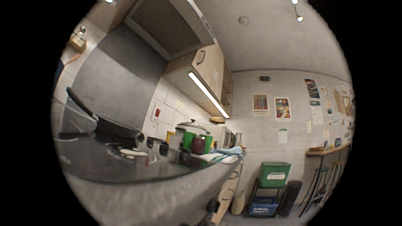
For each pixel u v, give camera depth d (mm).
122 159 101
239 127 1381
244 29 875
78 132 61
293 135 908
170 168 147
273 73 1352
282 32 639
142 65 543
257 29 798
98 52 224
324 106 625
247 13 620
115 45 316
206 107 1254
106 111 348
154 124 669
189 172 154
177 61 674
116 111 409
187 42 546
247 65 1524
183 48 603
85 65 168
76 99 85
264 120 1222
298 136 855
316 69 730
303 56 748
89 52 161
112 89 375
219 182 156
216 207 145
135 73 505
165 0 222
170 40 531
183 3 255
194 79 682
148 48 556
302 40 519
